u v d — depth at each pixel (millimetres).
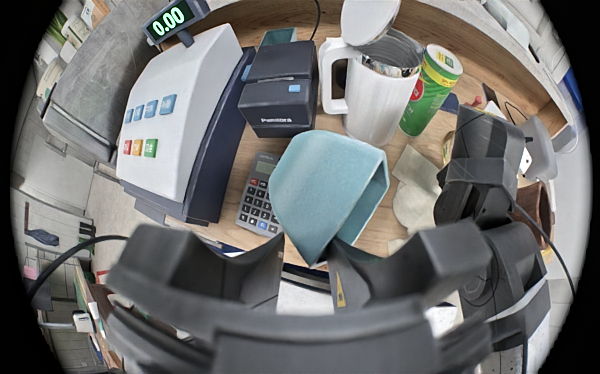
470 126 88
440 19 243
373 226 290
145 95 262
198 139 267
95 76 201
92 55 156
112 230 1410
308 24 406
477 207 87
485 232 73
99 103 250
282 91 266
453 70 155
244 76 290
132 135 270
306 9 358
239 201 345
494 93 297
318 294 352
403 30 333
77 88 147
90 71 174
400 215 281
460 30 232
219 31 244
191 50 244
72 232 1071
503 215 81
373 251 278
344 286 75
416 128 291
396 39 194
